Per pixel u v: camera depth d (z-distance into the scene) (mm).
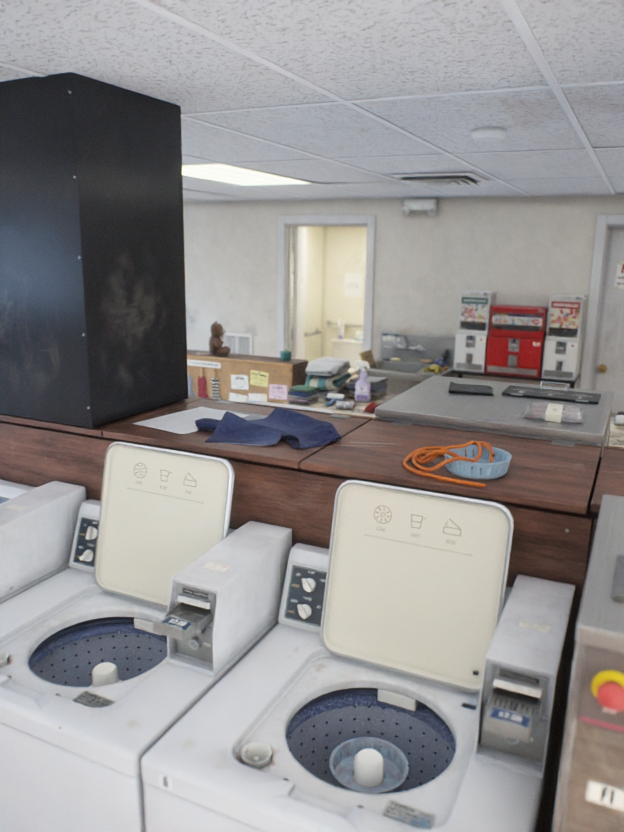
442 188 4876
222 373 4987
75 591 1876
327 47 1530
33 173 1891
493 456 1682
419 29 1392
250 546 1686
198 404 2342
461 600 1512
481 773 1240
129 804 1305
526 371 5198
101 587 1907
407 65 1667
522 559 1560
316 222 6096
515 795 1189
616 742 935
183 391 2378
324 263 8469
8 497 2148
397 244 5847
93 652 1929
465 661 1506
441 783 1247
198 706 1411
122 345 2070
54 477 2143
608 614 947
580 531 1492
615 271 5253
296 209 6169
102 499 1911
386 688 1561
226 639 1542
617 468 1716
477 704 1468
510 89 1874
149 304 2161
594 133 2560
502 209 5431
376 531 1595
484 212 5494
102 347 1993
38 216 1915
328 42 1492
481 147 2956
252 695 1450
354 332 8490
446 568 1527
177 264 2266
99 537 1915
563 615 1385
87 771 1338
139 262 2096
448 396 2368
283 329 6456
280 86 1909
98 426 2034
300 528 1796
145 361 2176
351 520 1620
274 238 6320
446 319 5802
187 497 1809
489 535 1490
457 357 5430
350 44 1503
